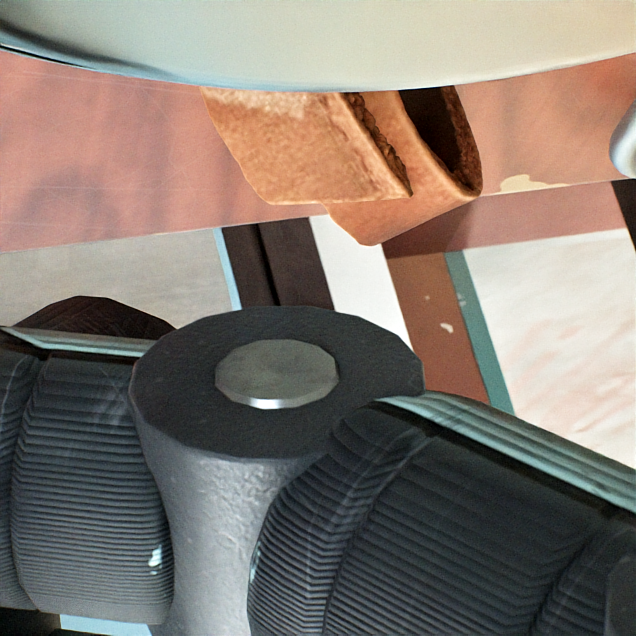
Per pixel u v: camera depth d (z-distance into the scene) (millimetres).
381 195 217
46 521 117
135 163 292
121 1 125
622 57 302
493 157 325
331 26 136
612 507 104
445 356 2164
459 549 103
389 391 117
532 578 100
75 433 117
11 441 118
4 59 254
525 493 104
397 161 219
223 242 1881
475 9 139
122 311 158
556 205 2190
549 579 100
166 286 1842
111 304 159
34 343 125
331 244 2000
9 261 1818
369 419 112
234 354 121
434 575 103
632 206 1017
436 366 2155
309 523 108
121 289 1830
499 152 324
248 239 1942
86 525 116
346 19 135
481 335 2190
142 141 286
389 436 110
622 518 102
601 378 2885
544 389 2860
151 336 155
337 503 108
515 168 332
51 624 145
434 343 2169
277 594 109
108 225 310
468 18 140
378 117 230
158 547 117
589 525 102
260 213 322
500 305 2459
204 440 112
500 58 147
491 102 305
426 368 2150
